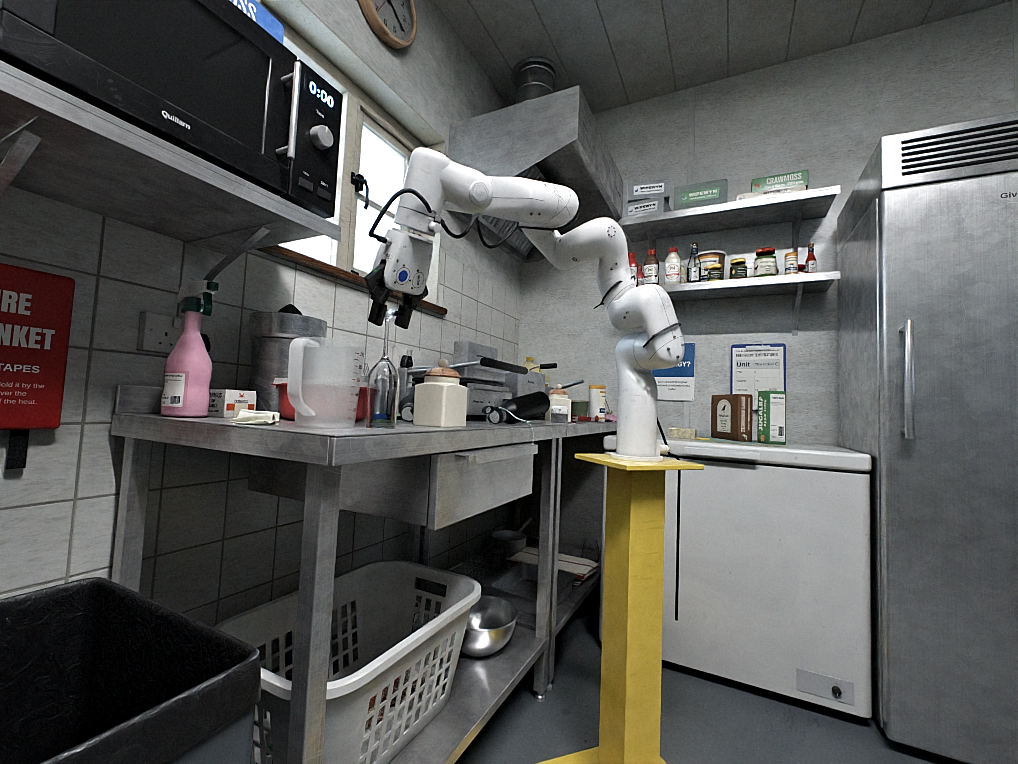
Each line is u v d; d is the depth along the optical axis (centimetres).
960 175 129.5
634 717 100.1
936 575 125.0
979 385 124.0
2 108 57.5
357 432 67.9
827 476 144.8
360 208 176.1
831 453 144.7
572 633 187.9
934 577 125.2
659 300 98.8
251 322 108.1
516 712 137.7
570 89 177.4
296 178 85.5
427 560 177.9
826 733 134.6
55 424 82.5
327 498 65.1
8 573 80.1
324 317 141.8
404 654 86.9
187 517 106.5
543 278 267.6
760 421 171.0
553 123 179.7
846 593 140.3
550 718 135.8
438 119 196.6
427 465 87.1
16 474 80.9
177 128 67.1
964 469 124.1
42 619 75.5
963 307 126.7
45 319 81.2
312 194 88.8
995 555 120.0
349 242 165.9
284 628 103.9
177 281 104.0
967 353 125.6
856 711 137.0
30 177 76.3
